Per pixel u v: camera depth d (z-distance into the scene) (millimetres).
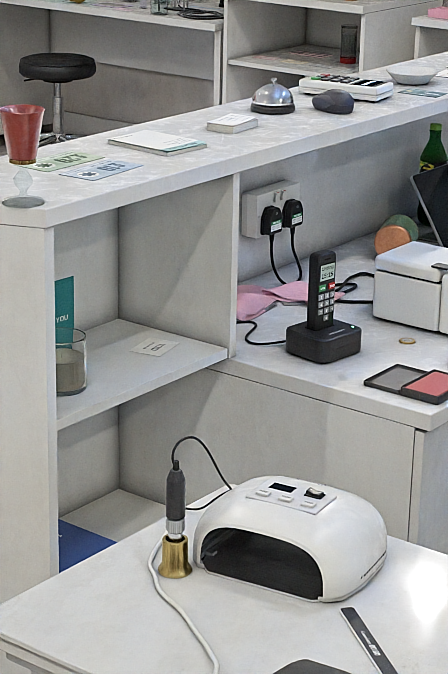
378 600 2010
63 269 2813
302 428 2766
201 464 2930
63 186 2483
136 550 2125
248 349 2872
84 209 2424
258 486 2096
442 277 2944
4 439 2498
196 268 2819
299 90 3228
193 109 7544
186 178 2607
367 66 6219
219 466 2904
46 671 1922
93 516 2960
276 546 2136
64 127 8048
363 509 2072
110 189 2472
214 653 1881
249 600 2003
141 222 2870
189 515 2228
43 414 2467
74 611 1968
